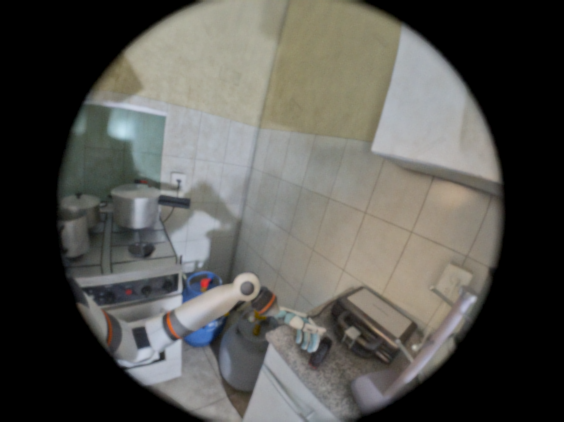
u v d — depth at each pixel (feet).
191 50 3.199
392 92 1.498
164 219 4.072
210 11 3.048
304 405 1.520
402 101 1.445
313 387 1.363
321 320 2.094
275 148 4.234
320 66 3.274
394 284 2.444
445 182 2.011
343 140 2.998
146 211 2.750
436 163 1.294
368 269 2.721
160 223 3.373
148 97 3.095
